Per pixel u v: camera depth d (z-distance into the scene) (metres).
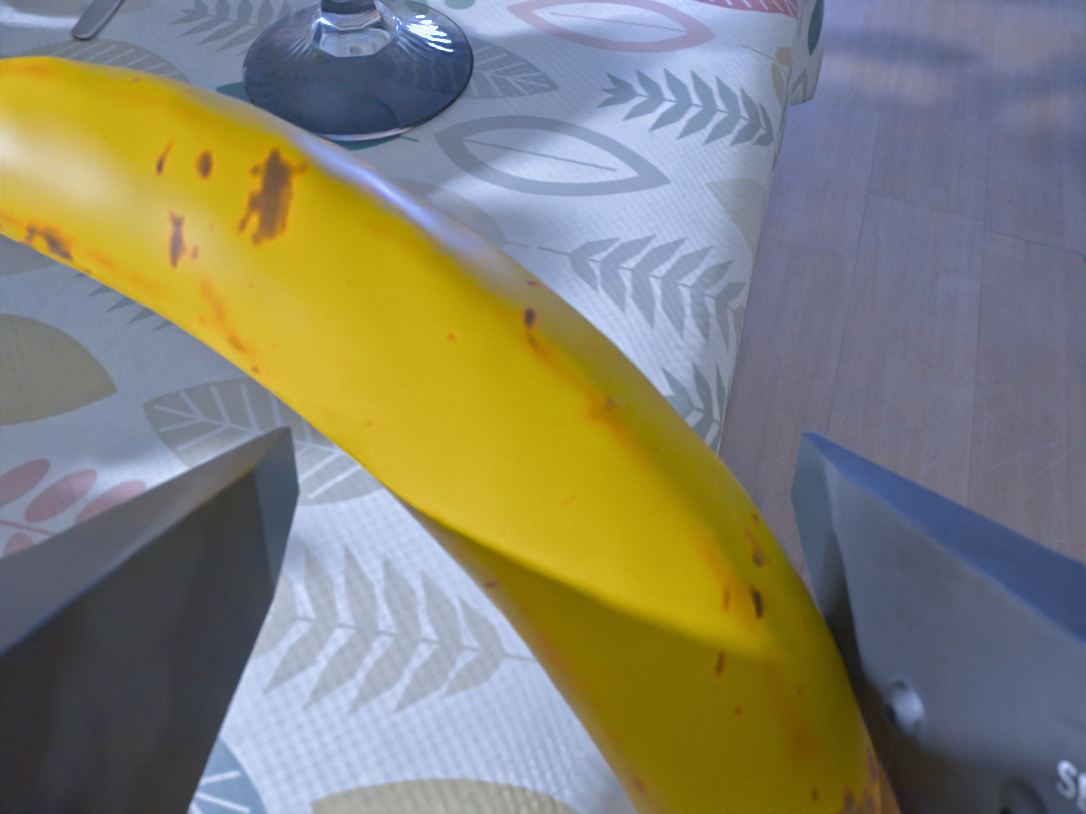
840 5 1.706
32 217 0.102
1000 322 1.272
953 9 1.714
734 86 0.321
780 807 0.089
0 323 0.253
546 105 0.312
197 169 0.098
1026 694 0.068
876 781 0.096
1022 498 1.112
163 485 0.089
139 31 0.332
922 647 0.083
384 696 0.197
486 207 0.283
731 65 0.328
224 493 0.089
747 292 0.282
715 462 0.099
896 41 1.646
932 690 0.081
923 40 1.652
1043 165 1.467
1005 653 0.071
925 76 1.590
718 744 0.089
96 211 0.099
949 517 0.085
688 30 0.338
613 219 0.280
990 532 0.082
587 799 0.187
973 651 0.075
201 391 0.242
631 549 0.091
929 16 1.697
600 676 0.092
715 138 0.304
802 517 0.111
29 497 0.223
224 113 0.101
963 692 0.076
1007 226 1.383
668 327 0.258
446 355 0.094
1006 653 0.070
